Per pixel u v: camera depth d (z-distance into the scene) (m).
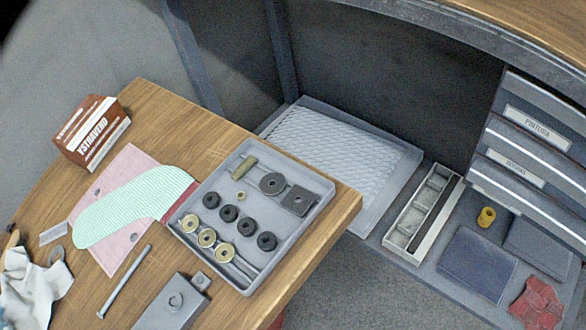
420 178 1.019
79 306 0.417
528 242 0.858
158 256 0.452
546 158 0.327
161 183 0.508
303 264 0.435
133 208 0.489
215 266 0.436
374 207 0.923
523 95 0.281
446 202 0.922
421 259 0.849
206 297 0.420
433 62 0.790
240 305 0.413
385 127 1.127
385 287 1.044
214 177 0.495
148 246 0.453
